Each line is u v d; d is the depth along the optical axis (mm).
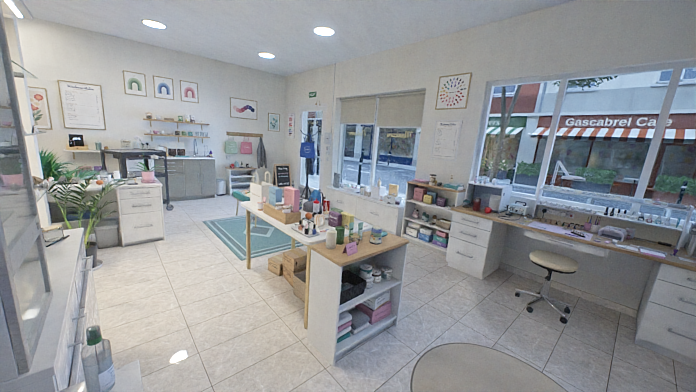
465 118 3532
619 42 2433
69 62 4371
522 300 2665
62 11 3752
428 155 3988
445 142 3757
